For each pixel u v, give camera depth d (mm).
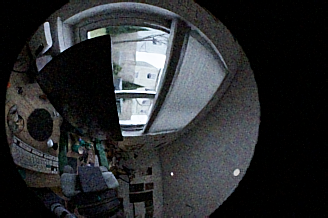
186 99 527
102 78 126
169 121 812
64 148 71
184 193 508
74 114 212
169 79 363
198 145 829
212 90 367
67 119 239
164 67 322
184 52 201
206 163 476
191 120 847
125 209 746
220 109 420
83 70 100
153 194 1294
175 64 274
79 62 83
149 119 714
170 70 311
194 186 418
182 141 1383
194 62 236
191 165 823
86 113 213
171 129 1054
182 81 381
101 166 91
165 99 536
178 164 1276
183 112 676
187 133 1245
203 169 474
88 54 76
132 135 1023
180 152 1358
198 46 135
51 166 113
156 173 1999
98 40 59
